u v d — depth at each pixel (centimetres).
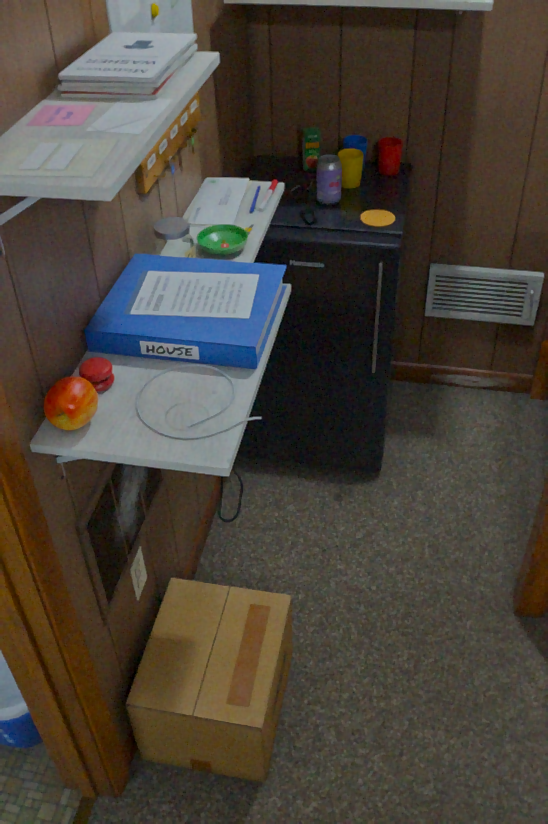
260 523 240.5
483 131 227.0
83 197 89.6
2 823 174.7
